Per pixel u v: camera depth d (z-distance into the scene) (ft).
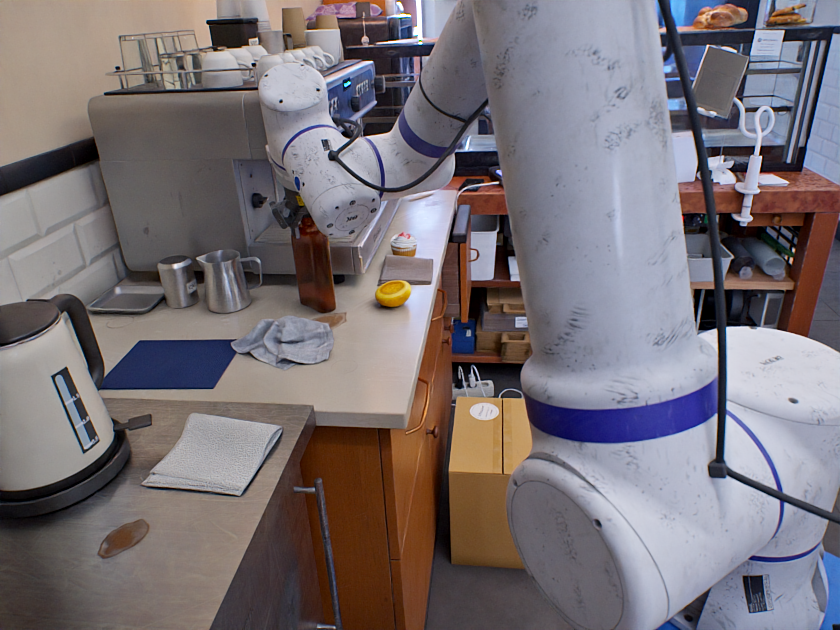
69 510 2.452
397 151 2.992
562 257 1.479
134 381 3.445
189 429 2.795
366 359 3.567
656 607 1.464
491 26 1.453
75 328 2.806
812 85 7.070
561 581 1.685
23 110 3.837
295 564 3.045
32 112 3.911
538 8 1.357
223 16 5.595
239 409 3.029
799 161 7.407
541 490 1.650
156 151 4.163
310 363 3.539
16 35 3.774
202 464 2.633
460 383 8.100
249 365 3.567
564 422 1.551
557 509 1.611
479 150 7.969
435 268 4.761
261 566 2.599
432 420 5.362
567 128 1.396
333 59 5.000
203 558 2.203
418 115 2.768
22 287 3.851
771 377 1.840
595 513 1.488
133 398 3.311
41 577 2.160
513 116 1.471
